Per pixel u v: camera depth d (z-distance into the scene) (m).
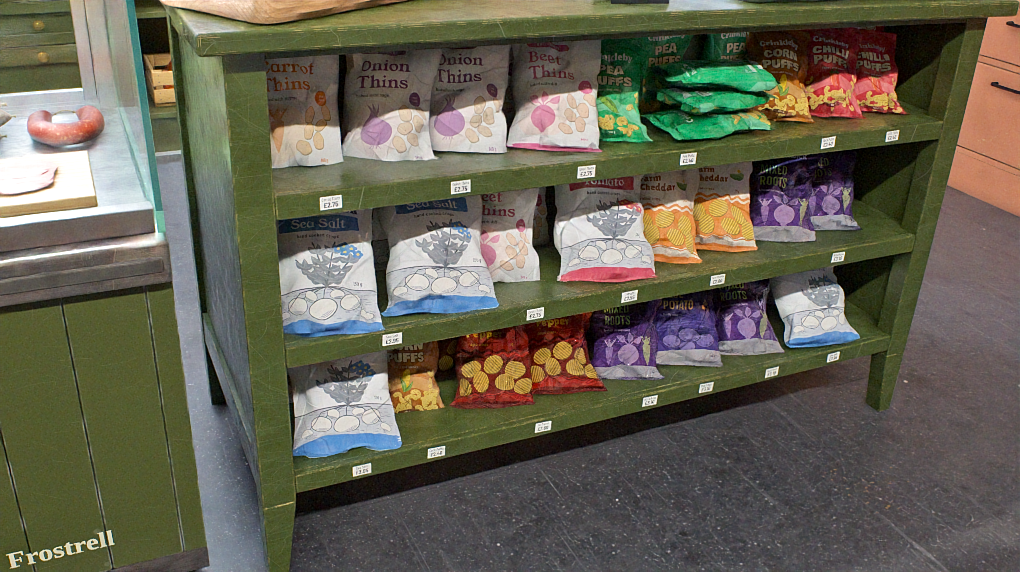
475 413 1.707
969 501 1.860
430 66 1.470
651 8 1.432
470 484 1.844
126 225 1.205
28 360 1.212
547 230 1.799
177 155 3.444
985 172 3.386
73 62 3.128
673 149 1.581
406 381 1.684
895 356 2.074
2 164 1.373
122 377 1.278
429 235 1.543
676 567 1.663
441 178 1.412
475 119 1.509
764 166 1.878
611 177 1.543
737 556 1.694
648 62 1.729
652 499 1.828
